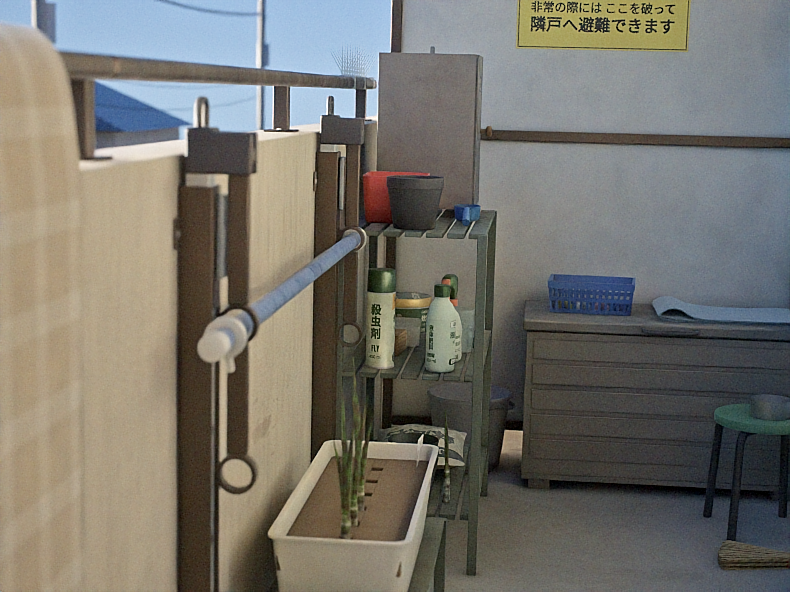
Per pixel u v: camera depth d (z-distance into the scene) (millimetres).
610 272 4185
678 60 4077
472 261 4222
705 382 3792
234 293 1808
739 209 4120
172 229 1763
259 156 2293
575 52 4103
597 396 3827
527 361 3837
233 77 2215
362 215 3675
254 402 2332
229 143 1767
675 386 3802
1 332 1187
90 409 1462
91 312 1453
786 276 4134
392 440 3289
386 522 2306
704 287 4163
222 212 1789
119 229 1539
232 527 2195
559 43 4103
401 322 3626
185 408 1819
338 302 3122
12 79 1219
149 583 1720
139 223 1616
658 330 3745
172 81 1875
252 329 1812
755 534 3535
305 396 2858
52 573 1336
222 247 1796
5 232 1186
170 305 1768
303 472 2871
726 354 3775
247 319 1838
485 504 3736
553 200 4171
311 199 2837
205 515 1837
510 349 4249
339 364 3142
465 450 3741
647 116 4108
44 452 1303
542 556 3326
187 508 1839
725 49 4059
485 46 4126
